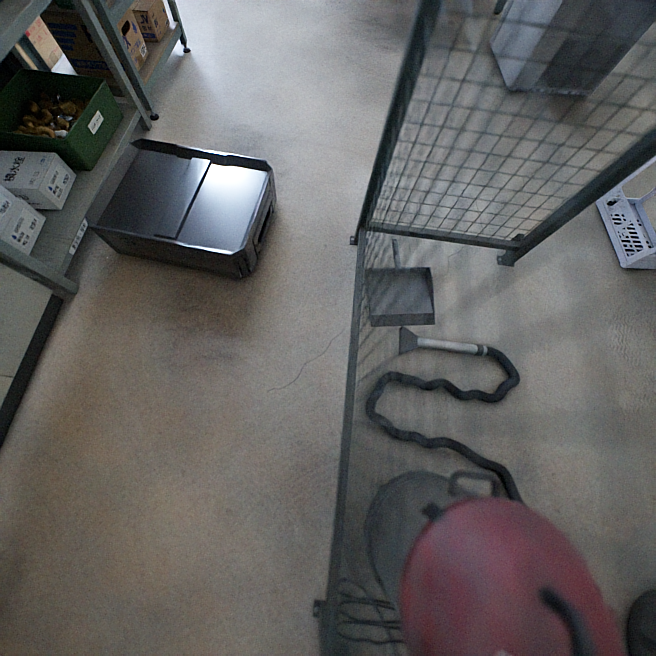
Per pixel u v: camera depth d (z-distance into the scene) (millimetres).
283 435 886
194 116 1323
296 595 754
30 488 809
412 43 505
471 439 201
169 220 928
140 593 741
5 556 753
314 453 872
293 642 720
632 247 1167
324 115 1356
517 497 800
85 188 1043
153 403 901
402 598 450
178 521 799
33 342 906
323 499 832
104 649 699
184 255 951
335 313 1024
